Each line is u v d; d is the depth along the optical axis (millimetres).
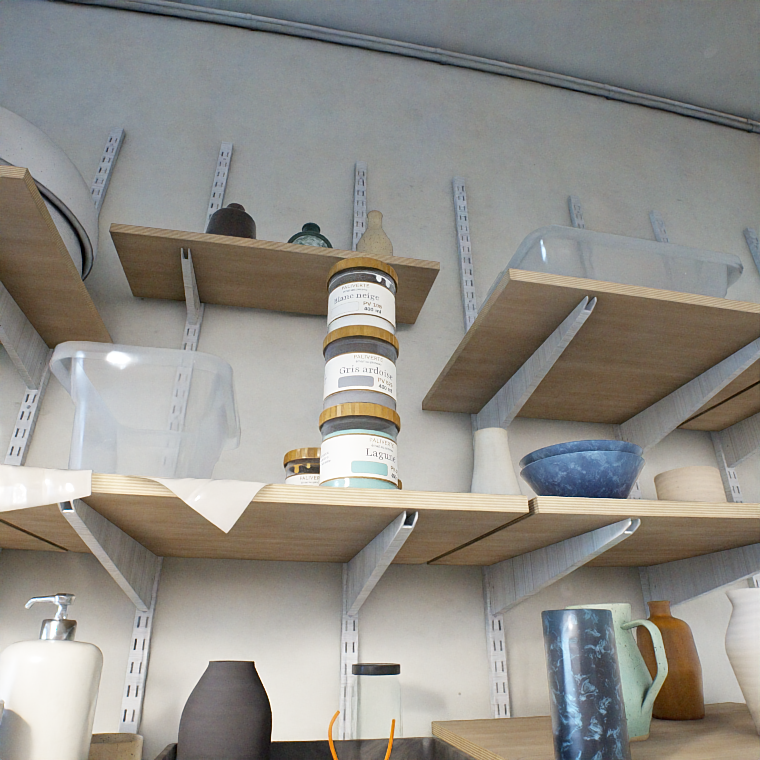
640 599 990
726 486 1128
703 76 1653
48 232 677
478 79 1576
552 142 1515
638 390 970
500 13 1494
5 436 893
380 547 632
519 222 1349
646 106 1699
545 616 548
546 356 799
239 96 1350
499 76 1604
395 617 895
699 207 1527
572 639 517
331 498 509
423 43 1577
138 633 797
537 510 547
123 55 1338
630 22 1507
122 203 1142
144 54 1353
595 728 480
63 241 761
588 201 1436
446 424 1068
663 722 747
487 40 1567
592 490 646
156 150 1222
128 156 1199
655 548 785
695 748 569
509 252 1298
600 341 808
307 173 1280
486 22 1518
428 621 903
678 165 1594
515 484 864
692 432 1178
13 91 1219
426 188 1335
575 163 1495
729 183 1611
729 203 1567
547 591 964
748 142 1738
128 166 1187
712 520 596
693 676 773
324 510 528
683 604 1002
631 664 653
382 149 1365
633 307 724
